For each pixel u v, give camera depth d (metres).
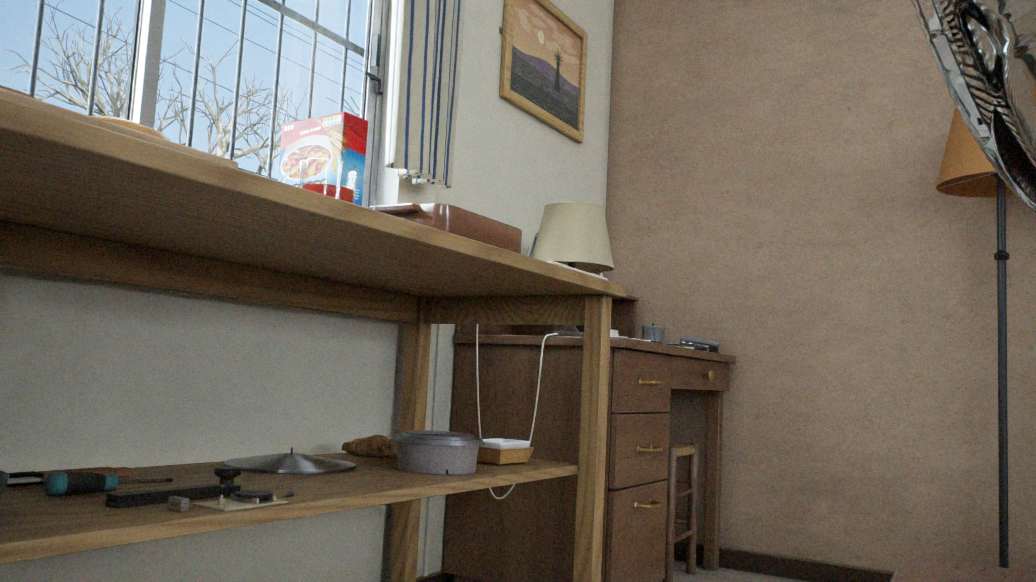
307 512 1.180
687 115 3.223
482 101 2.588
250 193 1.002
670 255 3.194
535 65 2.855
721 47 3.182
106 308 1.515
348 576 2.055
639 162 3.305
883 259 2.801
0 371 1.356
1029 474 2.521
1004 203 2.418
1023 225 2.602
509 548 2.272
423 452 1.594
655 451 2.262
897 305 2.763
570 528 2.185
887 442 2.732
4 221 1.296
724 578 2.791
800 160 2.980
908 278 2.755
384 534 2.173
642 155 3.302
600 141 3.321
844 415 2.809
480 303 2.103
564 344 2.238
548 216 2.348
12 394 1.372
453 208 1.405
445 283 1.855
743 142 3.096
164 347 1.617
